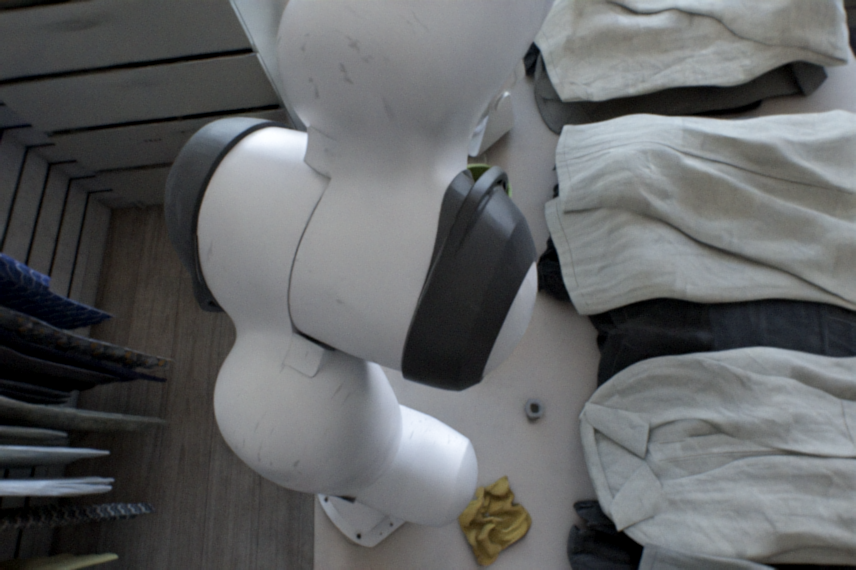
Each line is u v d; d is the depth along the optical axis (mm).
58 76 1504
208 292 283
